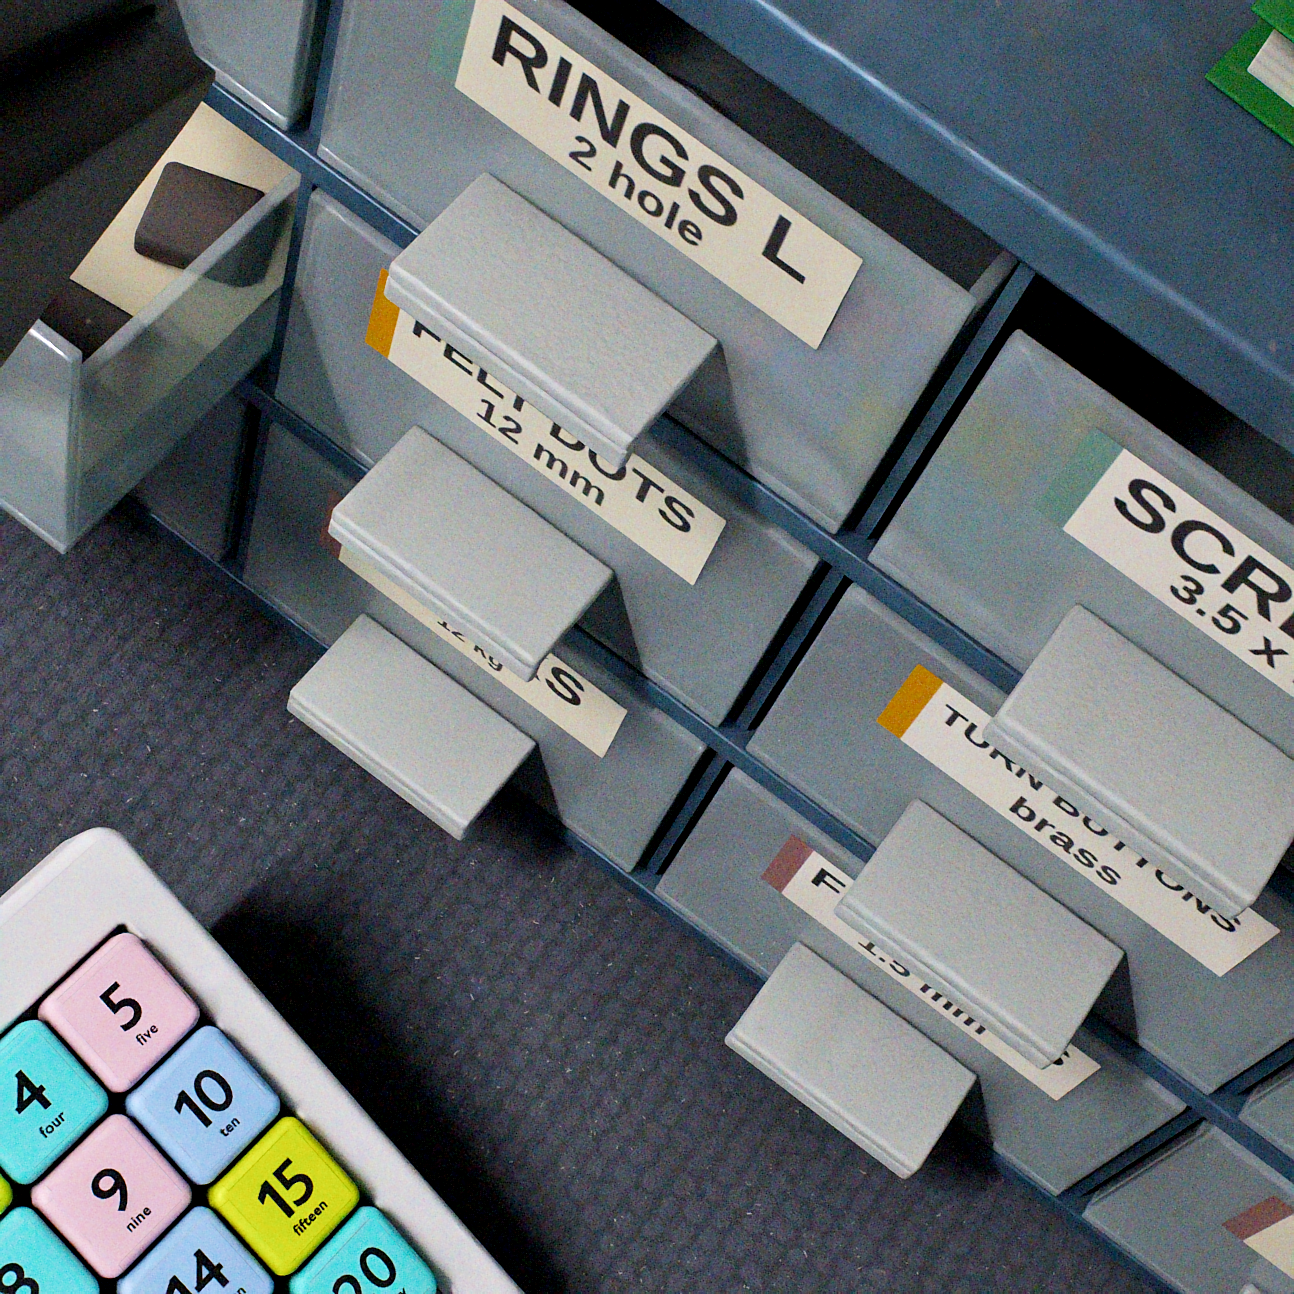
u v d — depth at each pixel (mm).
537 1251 469
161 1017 418
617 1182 479
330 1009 481
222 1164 418
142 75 53
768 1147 489
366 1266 426
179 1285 410
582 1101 484
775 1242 481
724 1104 491
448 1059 482
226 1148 419
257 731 503
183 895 484
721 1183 484
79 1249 405
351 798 502
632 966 500
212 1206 419
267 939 484
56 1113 406
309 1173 425
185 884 485
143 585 512
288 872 491
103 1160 408
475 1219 469
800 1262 480
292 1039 432
